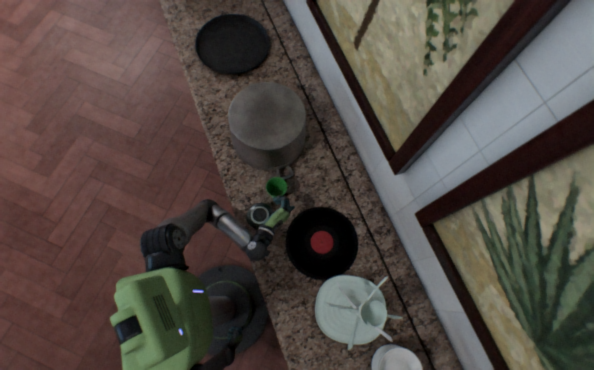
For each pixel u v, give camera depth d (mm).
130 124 2498
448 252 1017
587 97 508
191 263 2209
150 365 677
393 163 1117
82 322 2072
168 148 2452
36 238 2214
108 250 2211
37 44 2676
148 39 2738
